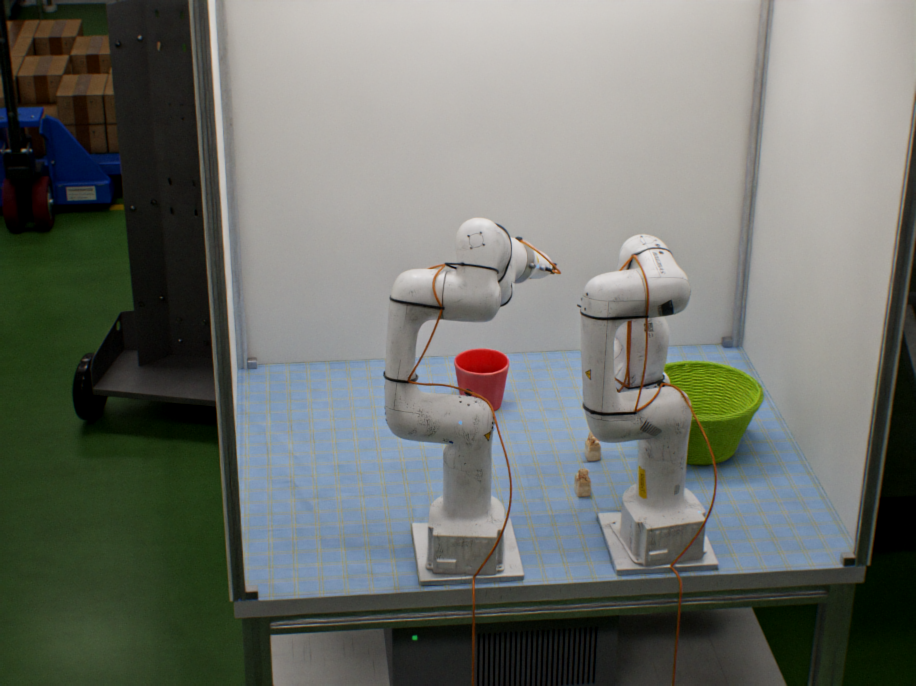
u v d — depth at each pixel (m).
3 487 4.357
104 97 6.012
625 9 3.181
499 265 2.744
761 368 3.376
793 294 3.140
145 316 4.636
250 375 3.404
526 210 3.348
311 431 3.202
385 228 3.337
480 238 2.650
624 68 3.233
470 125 3.256
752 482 3.036
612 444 3.157
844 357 2.866
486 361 3.301
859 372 2.794
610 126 3.284
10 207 5.758
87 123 6.051
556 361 3.457
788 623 3.831
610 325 2.638
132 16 4.279
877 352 2.703
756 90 3.258
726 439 3.049
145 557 4.071
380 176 3.286
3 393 4.809
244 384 3.370
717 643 3.380
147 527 4.188
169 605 3.896
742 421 3.024
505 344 3.480
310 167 3.264
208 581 3.981
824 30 2.894
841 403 2.892
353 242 3.344
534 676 3.179
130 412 4.709
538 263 2.937
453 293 2.646
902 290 2.571
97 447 4.538
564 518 2.931
